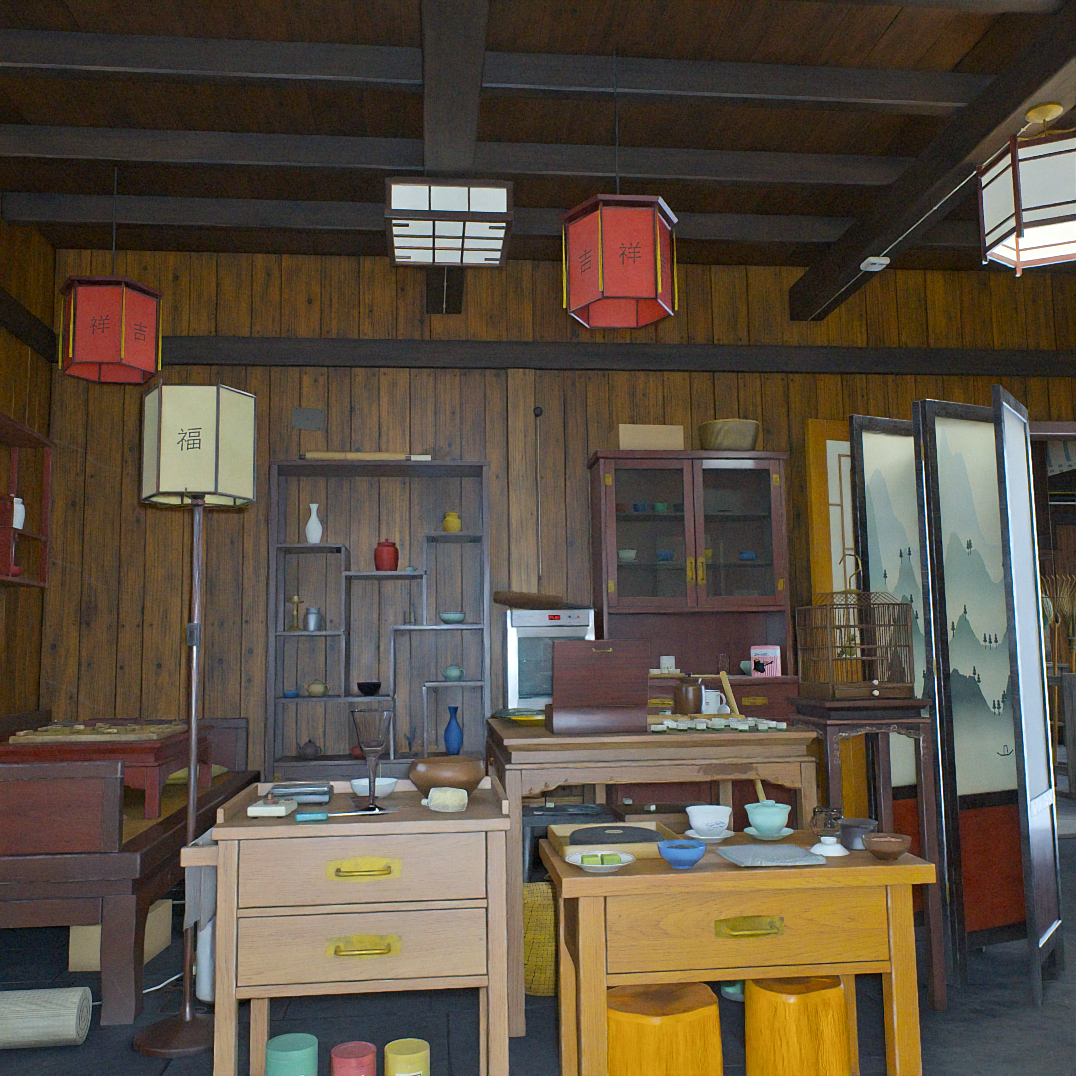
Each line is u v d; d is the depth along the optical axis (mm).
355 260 5139
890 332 5392
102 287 3801
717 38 3366
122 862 2786
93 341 3776
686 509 4841
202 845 1680
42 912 2751
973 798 3051
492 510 5070
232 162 3910
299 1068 1795
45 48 3261
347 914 1622
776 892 1721
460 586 5012
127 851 2807
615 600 4758
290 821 1653
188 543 4901
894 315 5405
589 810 3458
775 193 4512
